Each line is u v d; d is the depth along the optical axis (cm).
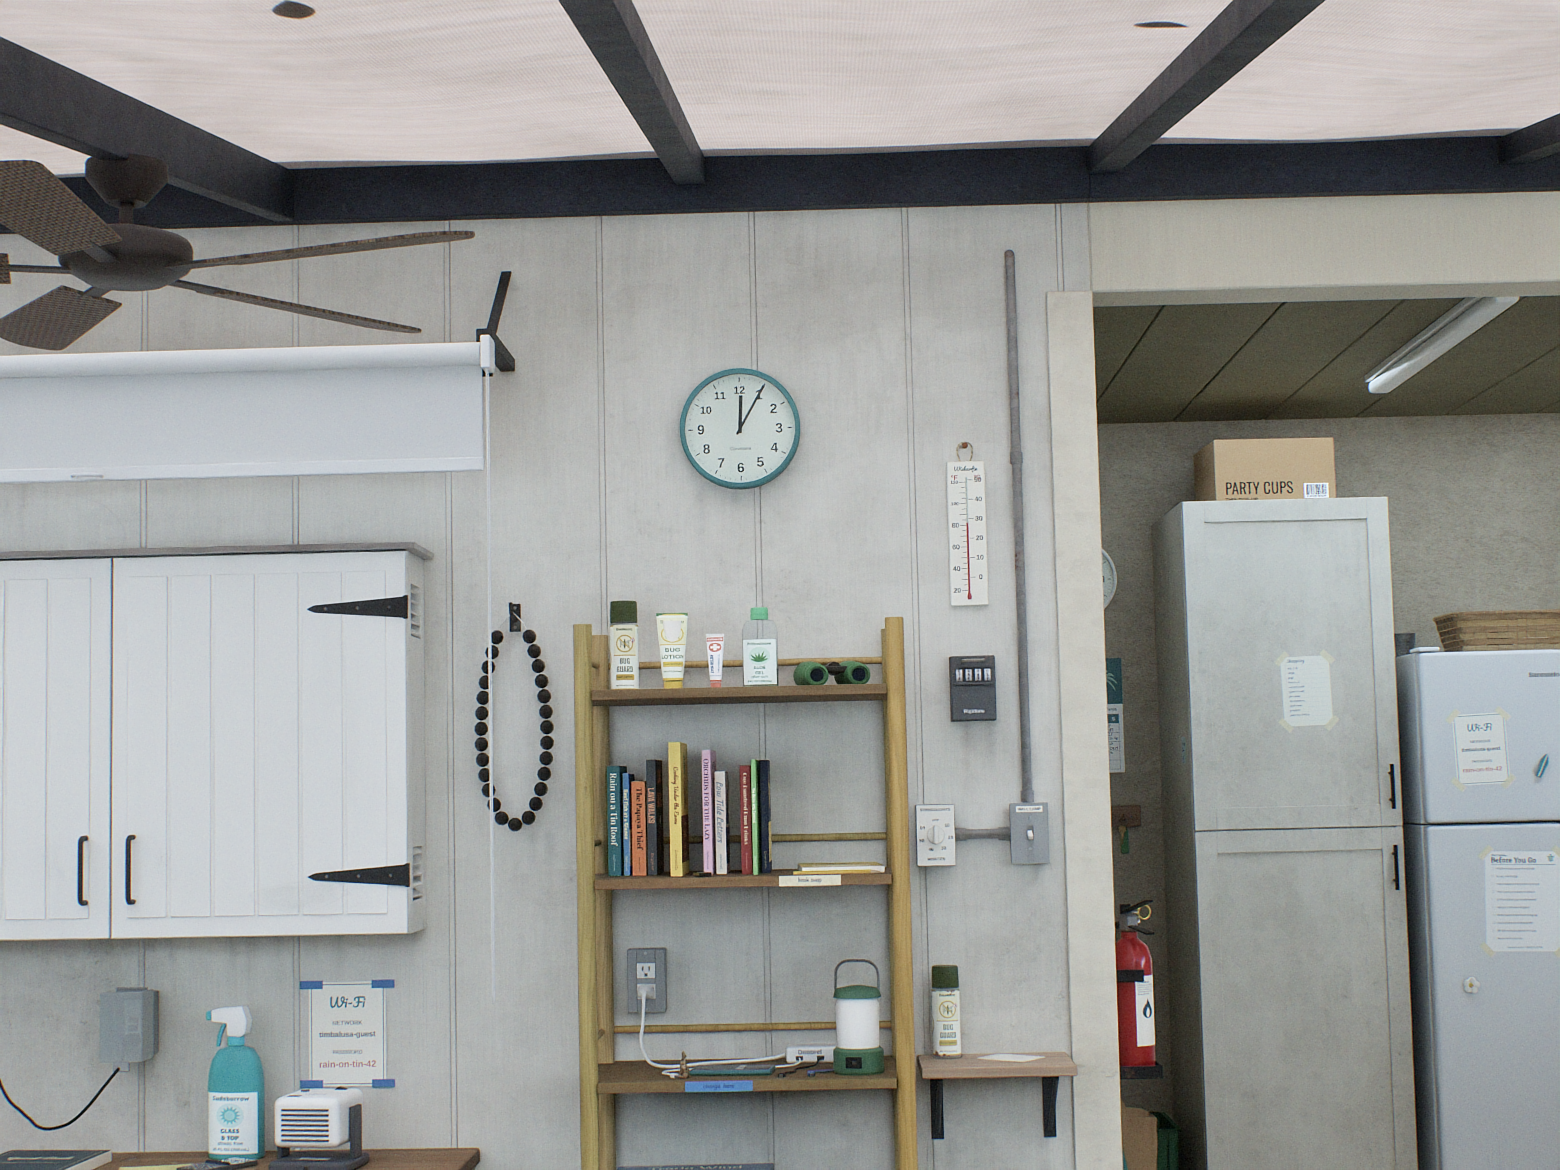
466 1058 422.0
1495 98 368.8
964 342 432.6
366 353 398.9
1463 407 681.9
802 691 394.0
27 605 412.7
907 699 426.3
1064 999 420.2
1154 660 692.0
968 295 433.4
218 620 411.5
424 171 434.4
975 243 434.4
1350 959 623.6
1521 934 611.5
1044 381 431.5
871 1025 394.6
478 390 401.8
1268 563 634.7
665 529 430.6
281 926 406.3
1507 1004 609.9
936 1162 418.0
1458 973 611.0
